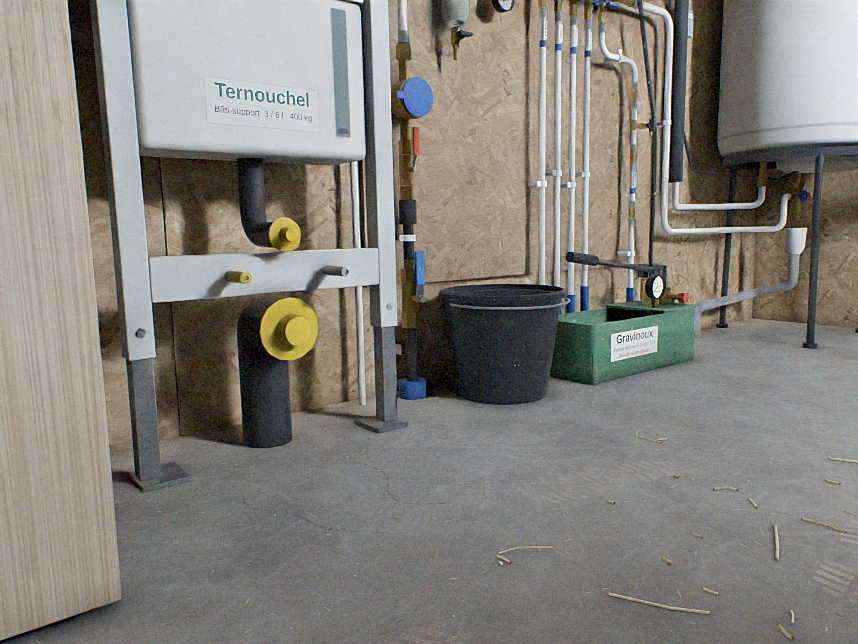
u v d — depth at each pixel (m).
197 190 1.263
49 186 0.622
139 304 1.008
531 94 1.767
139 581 0.756
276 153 1.144
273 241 1.095
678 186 2.136
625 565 0.767
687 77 2.240
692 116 2.281
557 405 1.448
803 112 1.965
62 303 0.637
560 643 0.627
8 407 0.619
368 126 1.253
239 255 1.098
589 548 0.808
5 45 0.593
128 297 0.997
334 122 1.201
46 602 0.654
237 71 1.084
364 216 1.478
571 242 1.842
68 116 0.626
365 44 1.234
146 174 1.204
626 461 1.100
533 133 1.785
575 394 1.539
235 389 1.346
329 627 0.660
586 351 1.619
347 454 1.162
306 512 0.927
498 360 1.433
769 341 2.164
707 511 0.906
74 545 0.664
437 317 1.659
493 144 1.699
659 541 0.823
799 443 1.174
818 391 1.525
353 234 1.432
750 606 0.683
